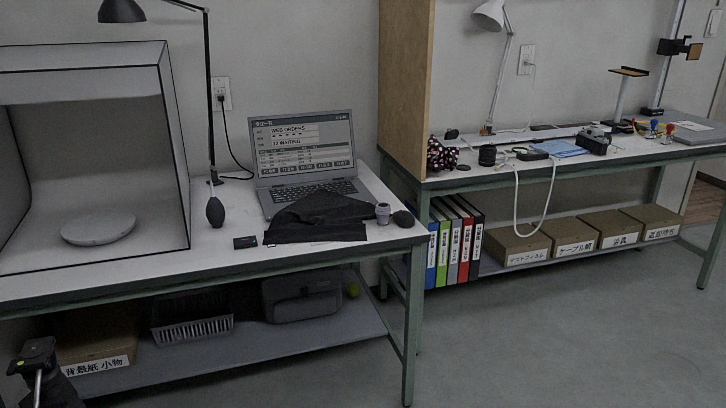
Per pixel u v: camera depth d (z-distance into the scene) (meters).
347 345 2.084
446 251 2.028
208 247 1.388
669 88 2.434
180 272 1.272
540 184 2.435
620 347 2.070
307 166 1.768
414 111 1.642
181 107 1.780
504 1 1.897
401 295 2.073
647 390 1.856
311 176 1.777
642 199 2.696
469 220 1.999
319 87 1.903
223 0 1.681
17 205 1.523
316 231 1.456
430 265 2.032
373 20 1.861
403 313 2.280
